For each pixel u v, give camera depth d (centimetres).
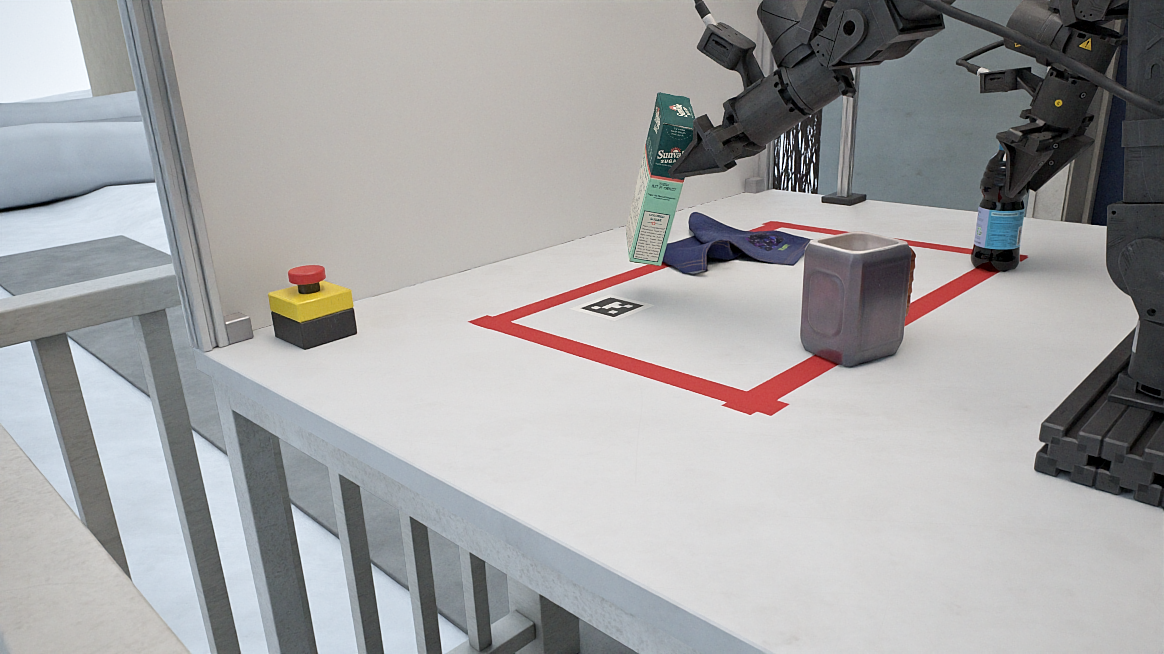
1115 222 61.4
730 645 47.8
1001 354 84.1
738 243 121.1
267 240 99.2
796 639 46.7
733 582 51.7
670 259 117.7
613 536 56.8
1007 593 49.7
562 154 130.6
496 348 91.3
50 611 41.9
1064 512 57.4
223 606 118.3
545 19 122.3
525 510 60.3
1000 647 45.5
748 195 165.5
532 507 60.7
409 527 139.3
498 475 65.2
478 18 113.9
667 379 81.5
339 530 132.3
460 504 64.1
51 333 94.4
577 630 171.3
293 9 95.6
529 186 127.1
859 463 64.8
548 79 125.2
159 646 39.1
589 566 55.0
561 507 60.5
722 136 82.8
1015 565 52.2
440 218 116.5
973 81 184.3
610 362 86.1
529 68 122.2
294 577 106.1
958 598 49.4
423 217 114.4
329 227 104.6
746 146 88.9
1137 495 58.1
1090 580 50.5
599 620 57.5
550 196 130.6
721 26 86.6
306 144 100.1
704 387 79.3
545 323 98.4
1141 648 45.0
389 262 112.1
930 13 72.6
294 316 92.4
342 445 75.5
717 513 59.0
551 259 125.6
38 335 93.5
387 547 241.7
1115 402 63.7
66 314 95.0
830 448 67.2
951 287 105.1
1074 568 51.6
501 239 125.3
